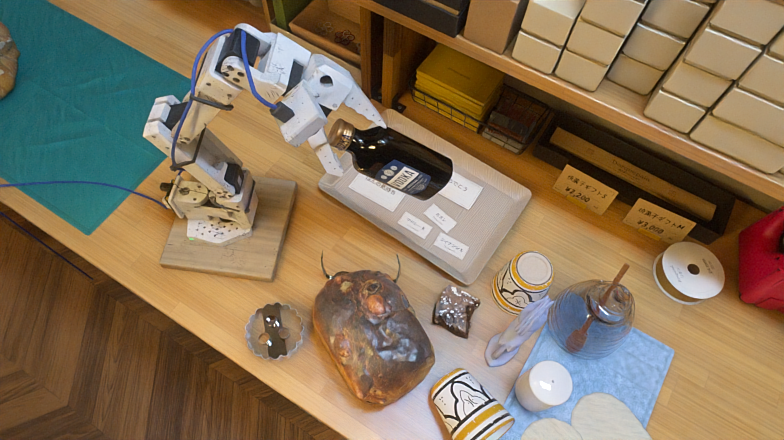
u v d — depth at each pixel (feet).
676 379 2.282
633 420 2.174
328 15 3.168
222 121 2.850
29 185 2.616
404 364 1.973
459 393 2.016
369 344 1.992
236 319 2.336
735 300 2.466
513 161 2.796
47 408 4.711
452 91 2.705
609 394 2.223
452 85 2.670
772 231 2.384
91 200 2.589
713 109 1.633
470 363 2.282
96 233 2.508
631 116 1.811
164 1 3.273
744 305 2.456
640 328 2.384
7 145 2.723
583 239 2.590
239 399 4.807
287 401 4.814
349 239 2.543
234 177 2.093
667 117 1.755
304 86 1.451
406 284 2.444
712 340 2.370
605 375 2.265
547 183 2.738
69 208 2.563
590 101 1.854
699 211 2.643
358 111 1.660
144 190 2.629
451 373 2.083
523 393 2.089
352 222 2.587
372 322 2.038
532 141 2.663
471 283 2.458
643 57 1.725
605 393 2.224
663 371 2.282
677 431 2.180
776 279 2.243
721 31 1.456
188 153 1.863
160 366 4.920
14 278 5.274
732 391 2.266
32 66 2.981
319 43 2.943
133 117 2.838
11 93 2.884
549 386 1.978
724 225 2.529
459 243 2.539
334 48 2.895
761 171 1.720
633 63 1.769
